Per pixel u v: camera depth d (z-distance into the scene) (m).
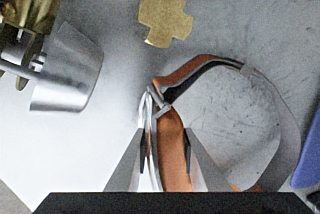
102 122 0.185
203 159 0.110
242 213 0.050
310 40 0.199
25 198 0.198
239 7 0.172
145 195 0.057
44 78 0.105
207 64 0.159
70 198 0.053
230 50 0.185
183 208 0.052
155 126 0.136
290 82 0.213
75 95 0.117
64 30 0.114
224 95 0.202
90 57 0.119
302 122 0.238
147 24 0.145
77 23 0.151
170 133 0.133
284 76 0.208
